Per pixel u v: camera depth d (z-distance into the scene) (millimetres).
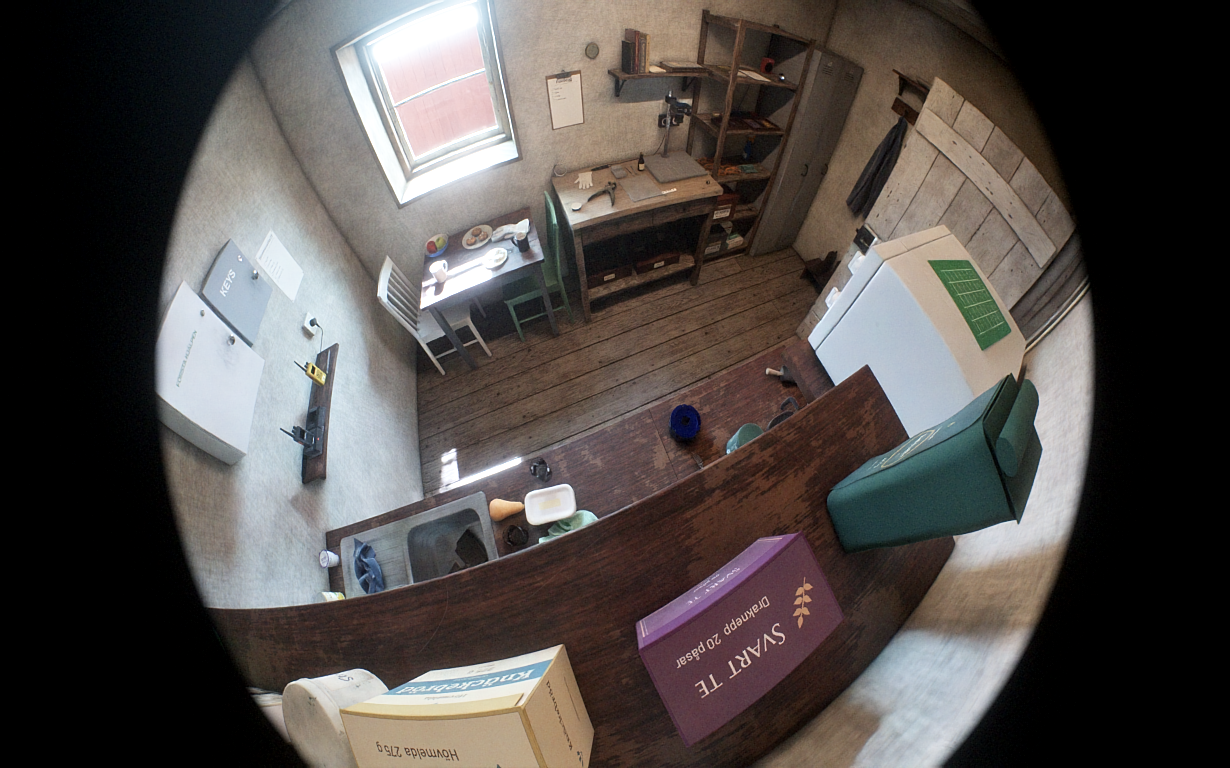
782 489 242
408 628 179
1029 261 543
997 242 693
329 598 643
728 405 1121
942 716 59
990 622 82
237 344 493
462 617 190
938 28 674
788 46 1445
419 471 1811
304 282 1017
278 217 810
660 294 2560
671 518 234
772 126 1833
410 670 161
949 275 352
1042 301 517
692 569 215
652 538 227
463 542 1006
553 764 85
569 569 215
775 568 154
